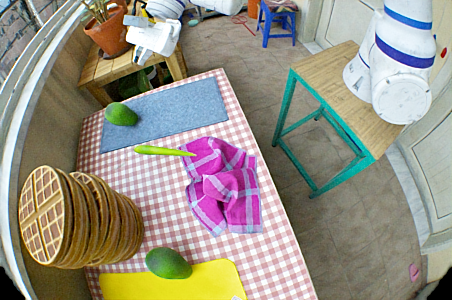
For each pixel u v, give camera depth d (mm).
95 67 607
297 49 1734
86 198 242
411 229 750
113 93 920
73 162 475
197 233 353
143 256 328
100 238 224
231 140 458
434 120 682
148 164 444
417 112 274
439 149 665
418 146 873
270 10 1400
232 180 357
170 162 442
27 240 142
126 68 592
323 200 1008
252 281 290
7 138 243
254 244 331
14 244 123
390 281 596
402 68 243
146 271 310
